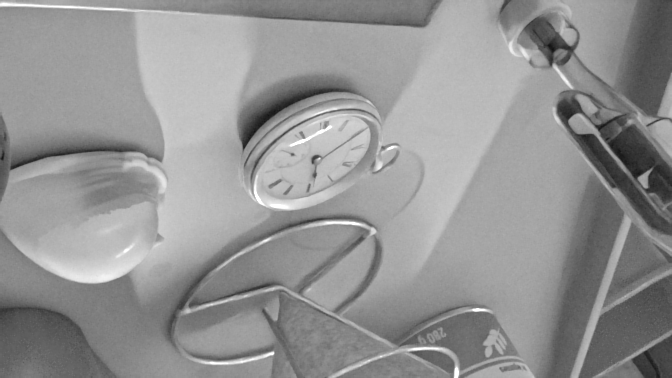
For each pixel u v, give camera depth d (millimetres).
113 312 425
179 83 344
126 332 441
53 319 401
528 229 535
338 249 467
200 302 449
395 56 383
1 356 377
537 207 522
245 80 357
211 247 422
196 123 362
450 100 420
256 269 449
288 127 366
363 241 471
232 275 444
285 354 428
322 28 355
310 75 370
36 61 311
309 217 437
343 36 363
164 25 322
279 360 442
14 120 324
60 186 335
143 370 470
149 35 323
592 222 550
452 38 390
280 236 432
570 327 632
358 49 371
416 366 415
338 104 370
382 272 501
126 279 412
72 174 338
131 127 349
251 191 383
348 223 448
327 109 368
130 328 440
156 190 361
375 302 520
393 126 416
